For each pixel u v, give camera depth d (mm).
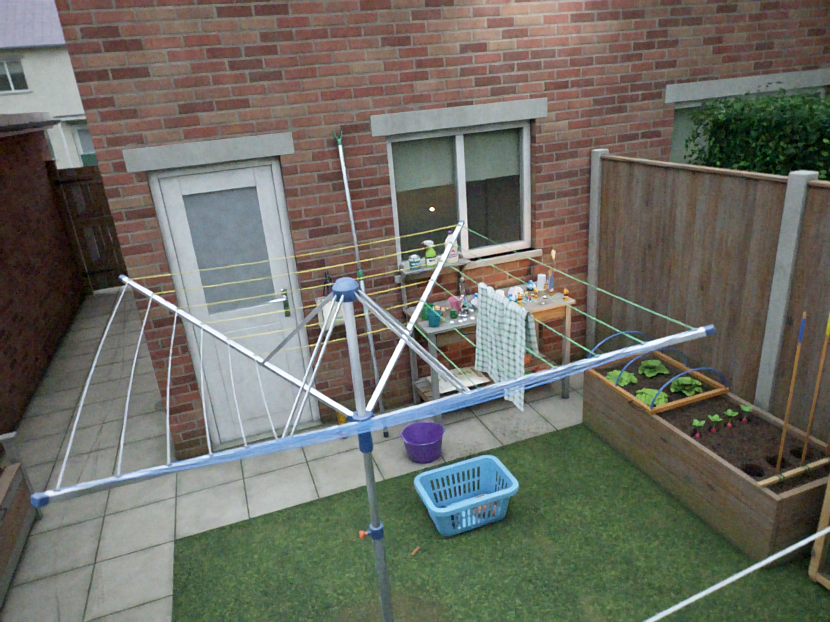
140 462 4422
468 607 2962
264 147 3887
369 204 4253
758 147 3778
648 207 4284
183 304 4111
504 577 3121
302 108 3890
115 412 5188
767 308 3503
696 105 5009
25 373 5579
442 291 4681
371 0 3818
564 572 3118
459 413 4693
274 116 3849
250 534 3592
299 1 3681
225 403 4472
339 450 4350
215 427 4486
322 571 3266
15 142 6759
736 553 3141
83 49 3391
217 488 4046
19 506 3612
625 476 3805
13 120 6448
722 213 3669
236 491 3997
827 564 2903
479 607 2957
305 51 3785
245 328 4335
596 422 4228
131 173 3678
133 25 3434
